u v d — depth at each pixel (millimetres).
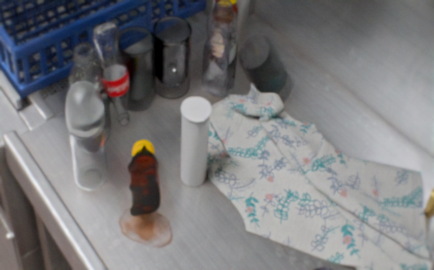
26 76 1138
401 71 1106
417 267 944
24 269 1286
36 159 1053
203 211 997
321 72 1269
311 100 1205
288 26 1321
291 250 955
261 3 1370
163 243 949
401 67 1103
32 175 998
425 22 1027
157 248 942
